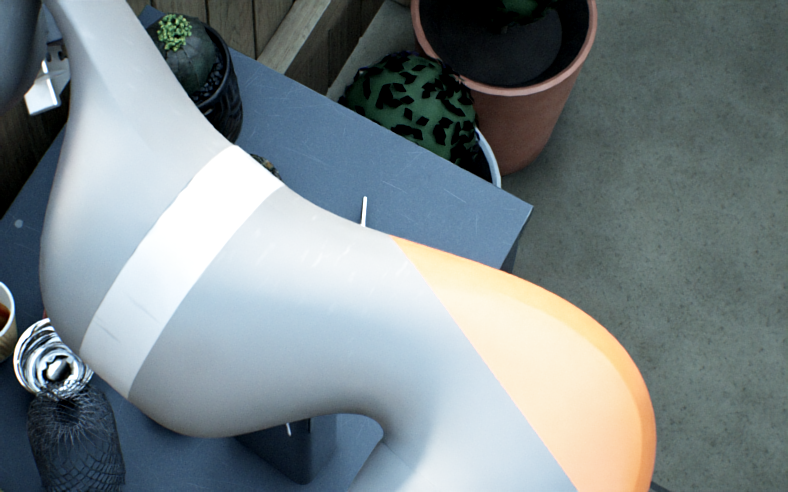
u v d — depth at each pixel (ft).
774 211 9.250
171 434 5.147
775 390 8.820
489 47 8.630
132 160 2.846
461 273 2.921
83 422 4.679
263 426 2.967
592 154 9.345
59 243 2.857
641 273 9.064
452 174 5.548
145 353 2.846
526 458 2.803
